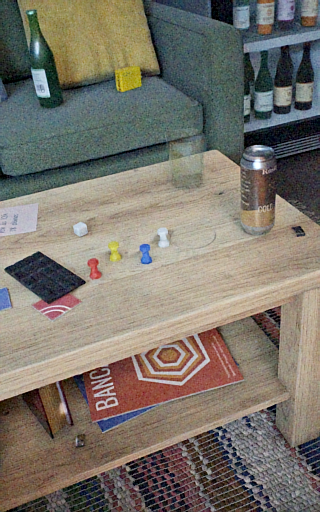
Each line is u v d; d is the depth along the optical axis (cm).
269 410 103.9
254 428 100.7
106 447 84.6
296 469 92.6
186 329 67.9
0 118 143.3
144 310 68.1
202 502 89.1
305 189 182.1
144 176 102.7
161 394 91.8
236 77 142.2
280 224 83.0
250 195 76.7
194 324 68.0
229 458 95.7
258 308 77.0
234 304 68.9
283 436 98.6
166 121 140.0
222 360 97.3
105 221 88.9
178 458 96.8
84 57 154.7
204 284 71.6
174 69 158.4
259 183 75.2
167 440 84.8
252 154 75.1
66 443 86.0
